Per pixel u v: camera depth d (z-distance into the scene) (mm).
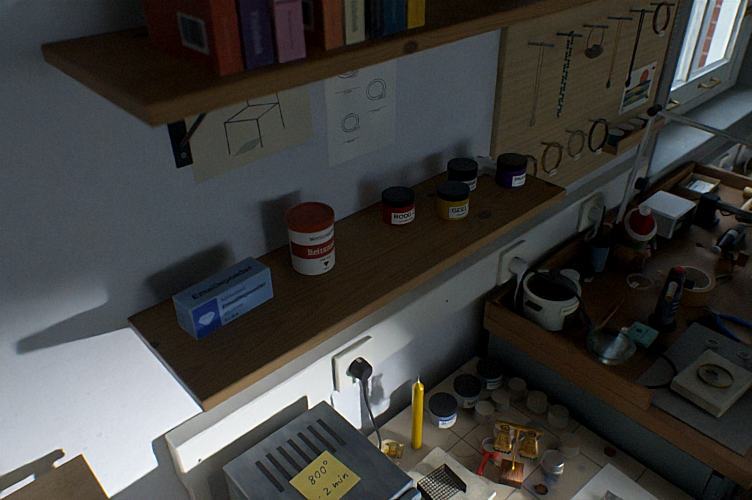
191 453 913
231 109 767
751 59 2368
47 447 782
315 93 850
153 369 850
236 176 815
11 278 665
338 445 956
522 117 1212
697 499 1155
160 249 779
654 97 1627
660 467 1192
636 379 1235
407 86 972
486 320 1414
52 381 749
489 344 1439
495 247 1326
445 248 911
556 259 1531
